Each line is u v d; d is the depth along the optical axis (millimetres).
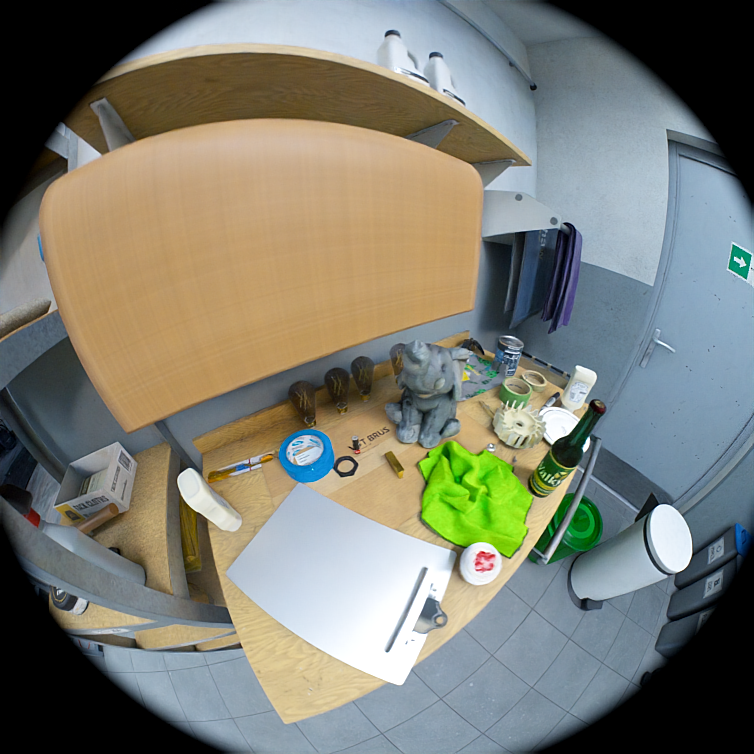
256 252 133
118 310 85
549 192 746
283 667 125
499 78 341
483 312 945
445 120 262
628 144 274
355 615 206
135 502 232
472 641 507
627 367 790
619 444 902
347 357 625
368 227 172
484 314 958
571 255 602
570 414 494
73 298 56
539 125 550
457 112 226
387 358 719
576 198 649
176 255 99
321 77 135
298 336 184
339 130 117
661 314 554
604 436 994
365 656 153
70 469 171
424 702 281
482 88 357
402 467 404
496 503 319
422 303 252
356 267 185
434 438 456
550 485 309
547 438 439
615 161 381
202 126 67
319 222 148
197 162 75
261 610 196
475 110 408
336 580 250
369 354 668
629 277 602
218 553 260
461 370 470
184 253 102
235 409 487
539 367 1118
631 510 782
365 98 199
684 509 417
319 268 167
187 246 101
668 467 589
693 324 402
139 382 112
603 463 1014
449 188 194
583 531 580
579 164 534
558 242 610
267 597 211
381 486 397
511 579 725
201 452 437
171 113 93
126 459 270
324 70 121
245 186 104
